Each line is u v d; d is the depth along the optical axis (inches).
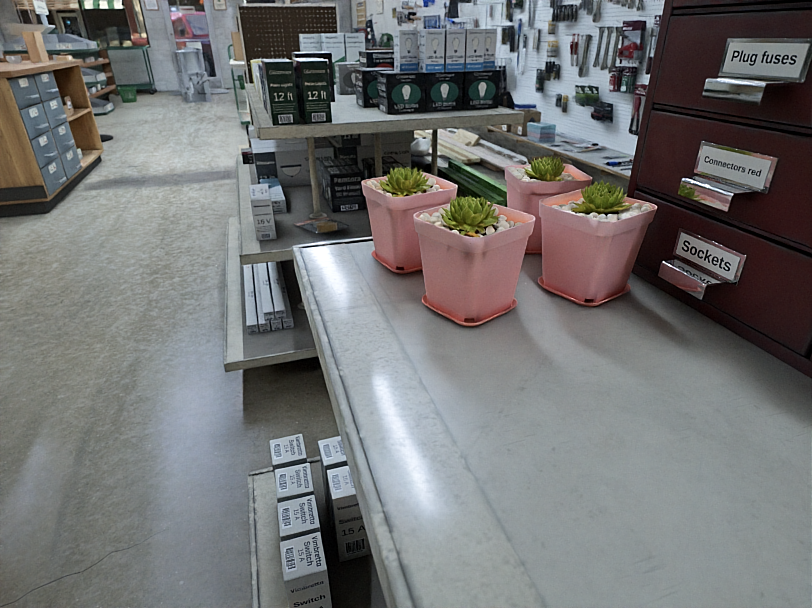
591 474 11.35
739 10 14.82
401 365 15.11
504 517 10.37
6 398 67.78
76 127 190.06
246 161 100.79
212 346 78.53
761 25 14.12
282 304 71.74
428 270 17.39
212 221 131.49
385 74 60.59
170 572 45.49
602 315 17.69
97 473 55.92
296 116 55.80
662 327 16.92
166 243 117.89
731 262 16.06
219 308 89.45
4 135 128.03
